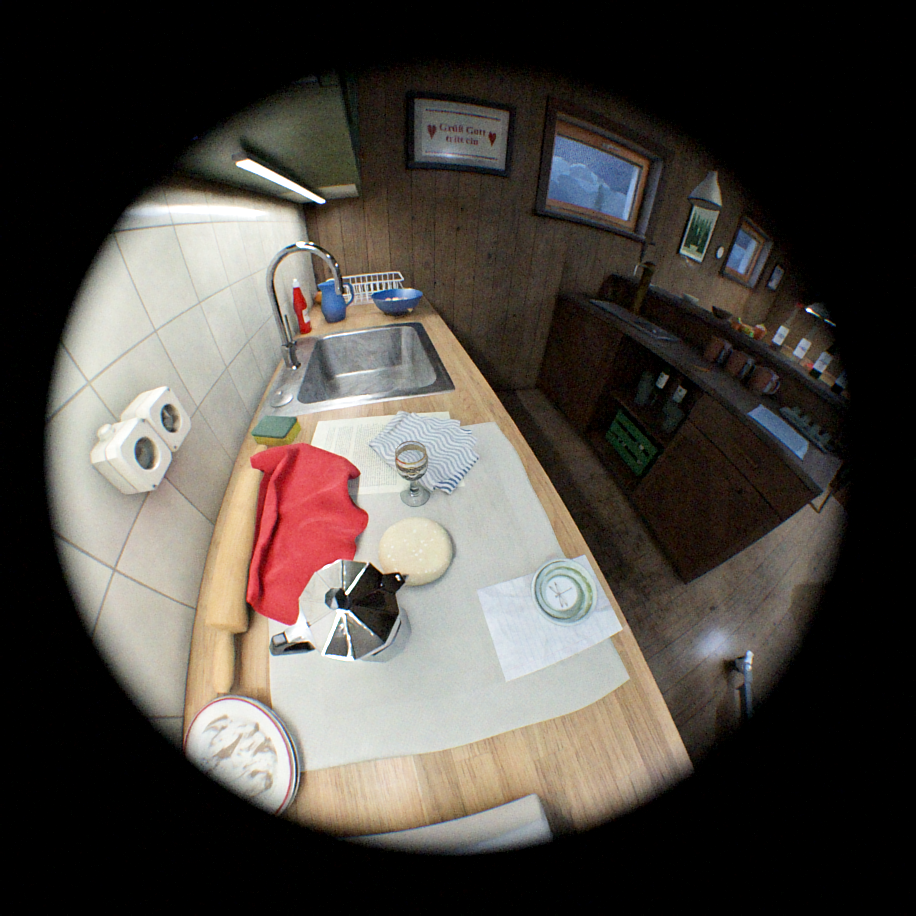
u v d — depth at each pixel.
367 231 1.231
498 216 1.313
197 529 0.325
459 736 0.211
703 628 0.935
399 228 1.263
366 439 0.537
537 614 0.314
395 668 0.265
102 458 0.164
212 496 0.382
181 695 0.185
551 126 0.918
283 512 0.397
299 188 0.522
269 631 0.275
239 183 0.399
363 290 1.477
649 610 1.048
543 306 1.832
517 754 0.195
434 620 0.310
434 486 0.460
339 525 0.394
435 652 0.281
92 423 0.164
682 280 1.817
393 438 0.522
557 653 0.277
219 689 0.189
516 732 0.213
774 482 0.645
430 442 0.524
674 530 1.145
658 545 1.302
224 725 0.174
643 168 1.181
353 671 0.257
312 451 0.507
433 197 1.171
